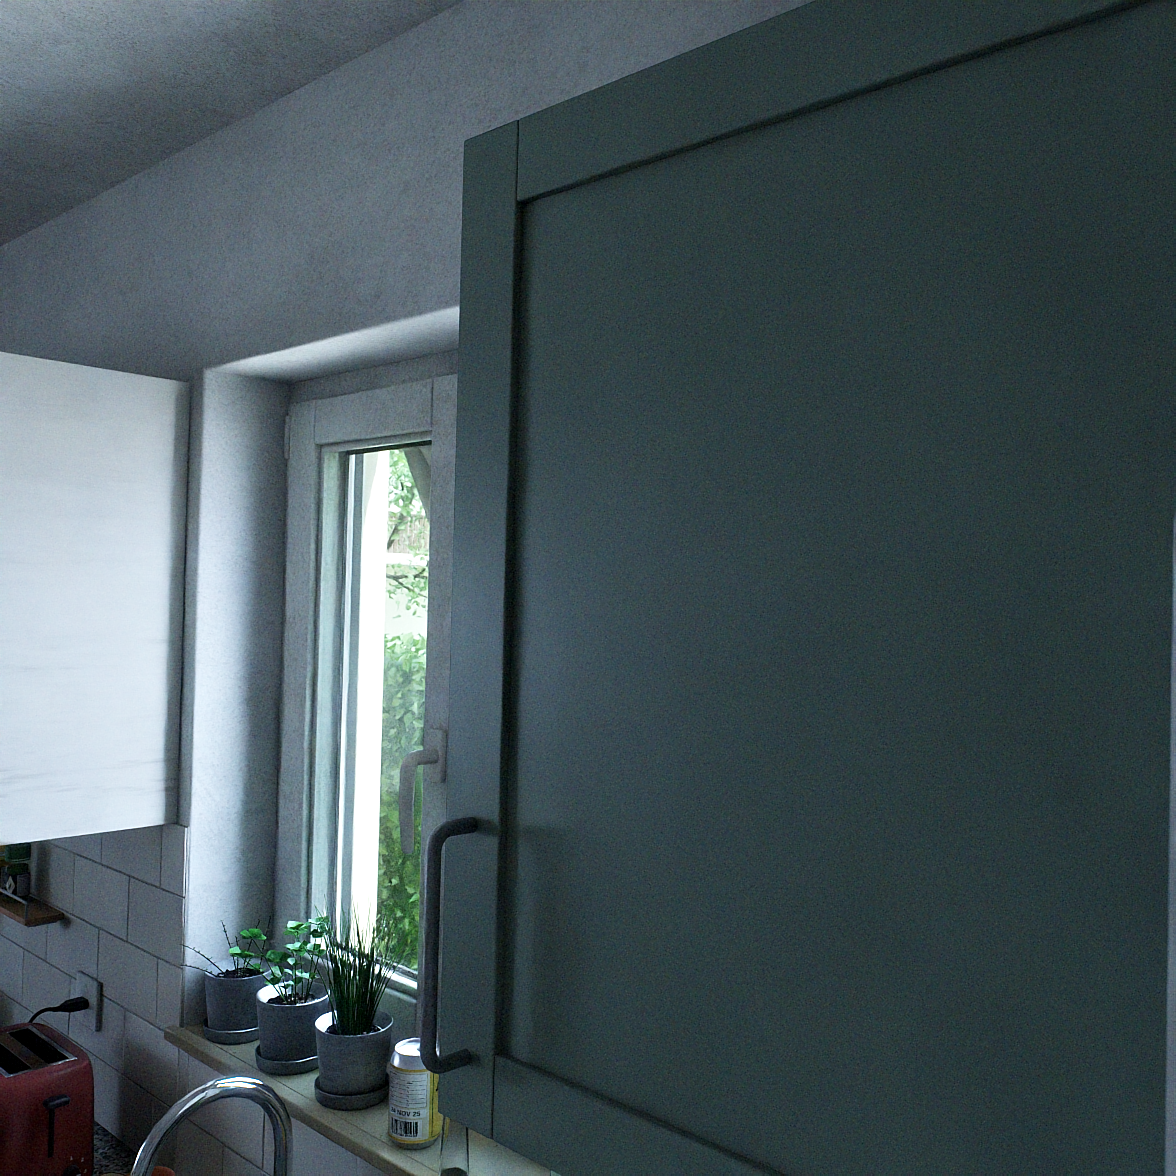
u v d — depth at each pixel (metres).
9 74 1.615
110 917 1.952
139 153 1.896
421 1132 1.398
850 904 0.598
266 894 1.883
